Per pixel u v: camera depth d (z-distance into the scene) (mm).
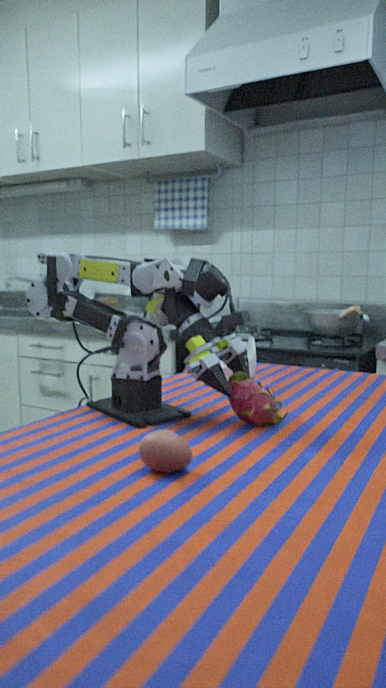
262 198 2310
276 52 1590
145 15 2087
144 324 1003
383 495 668
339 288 2192
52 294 1044
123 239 2717
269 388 1279
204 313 2505
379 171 2056
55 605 446
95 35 2218
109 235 2760
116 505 637
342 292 2188
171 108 2082
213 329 974
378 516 610
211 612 437
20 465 767
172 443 721
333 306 2199
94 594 461
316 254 2222
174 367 1958
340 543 549
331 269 2199
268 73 1611
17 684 361
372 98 2028
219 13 2050
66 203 2879
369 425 972
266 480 714
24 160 2508
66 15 2305
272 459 794
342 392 1239
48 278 1041
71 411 1063
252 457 803
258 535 565
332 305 2201
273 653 391
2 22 2498
